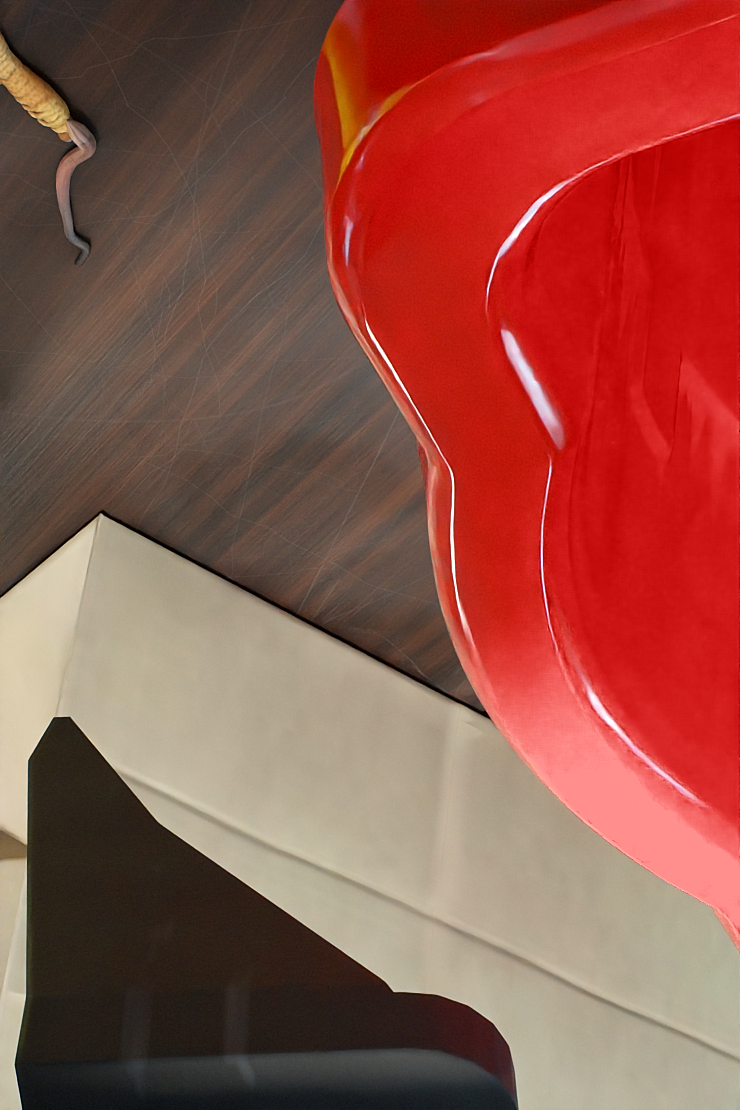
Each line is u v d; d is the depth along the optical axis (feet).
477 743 1.639
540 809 1.660
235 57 1.182
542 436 0.652
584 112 0.556
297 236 1.282
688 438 0.868
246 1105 0.442
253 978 0.455
